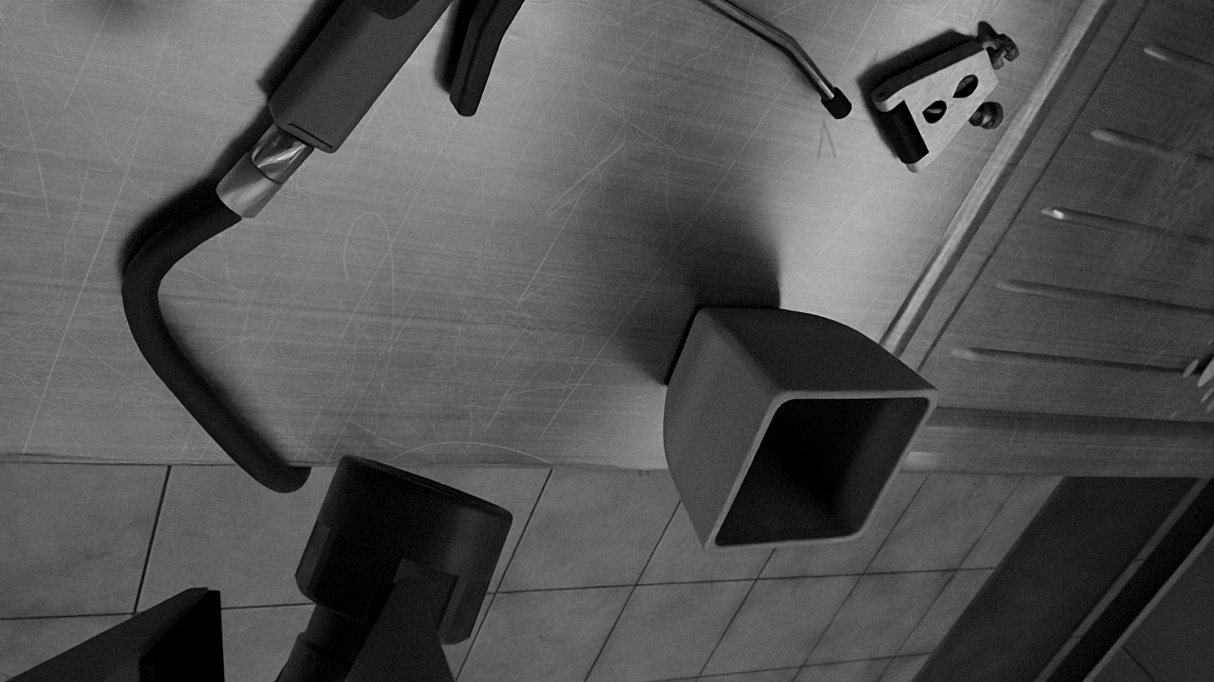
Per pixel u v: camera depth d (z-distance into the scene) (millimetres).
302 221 410
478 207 437
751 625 2449
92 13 340
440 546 193
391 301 447
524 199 443
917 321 588
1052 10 495
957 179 536
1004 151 537
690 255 497
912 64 482
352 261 429
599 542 2061
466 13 388
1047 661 3197
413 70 392
